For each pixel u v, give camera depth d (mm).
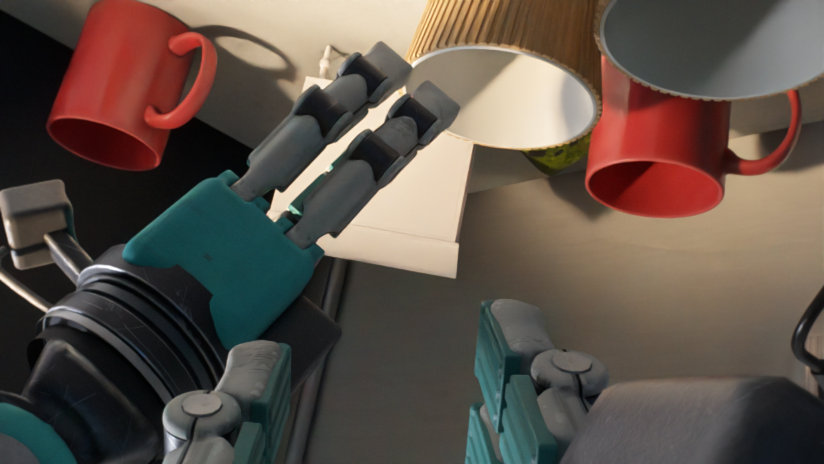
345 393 891
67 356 278
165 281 299
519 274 792
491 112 521
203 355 300
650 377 663
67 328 293
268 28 664
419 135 369
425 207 615
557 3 443
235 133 838
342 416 880
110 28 654
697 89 432
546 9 438
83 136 696
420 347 842
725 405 54
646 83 430
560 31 436
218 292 305
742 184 673
